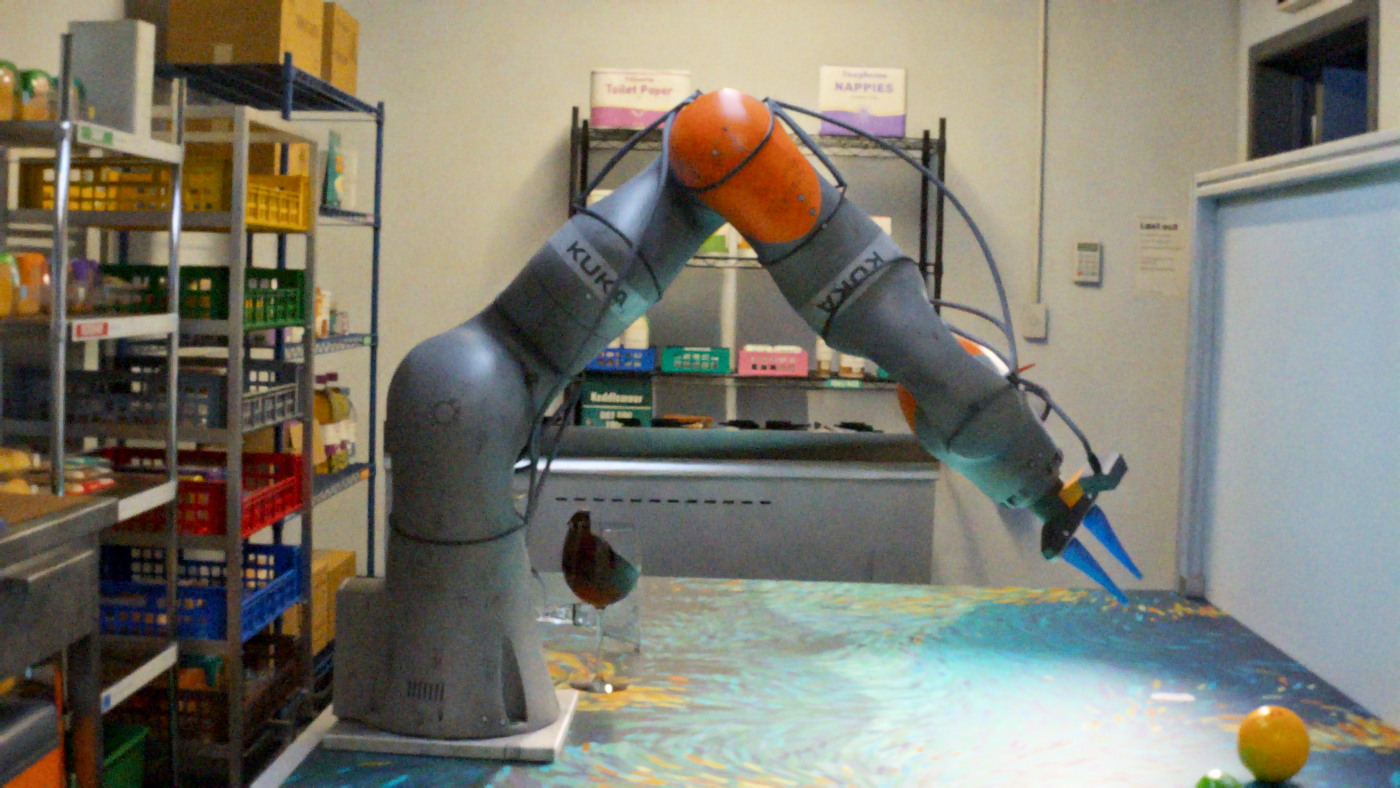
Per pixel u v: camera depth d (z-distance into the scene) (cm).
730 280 580.0
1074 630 257.1
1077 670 229.2
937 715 203.5
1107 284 578.5
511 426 182.5
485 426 179.6
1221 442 280.3
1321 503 228.5
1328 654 222.3
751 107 178.8
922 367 179.2
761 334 580.8
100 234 398.0
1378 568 205.5
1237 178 264.3
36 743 241.5
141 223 336.2
